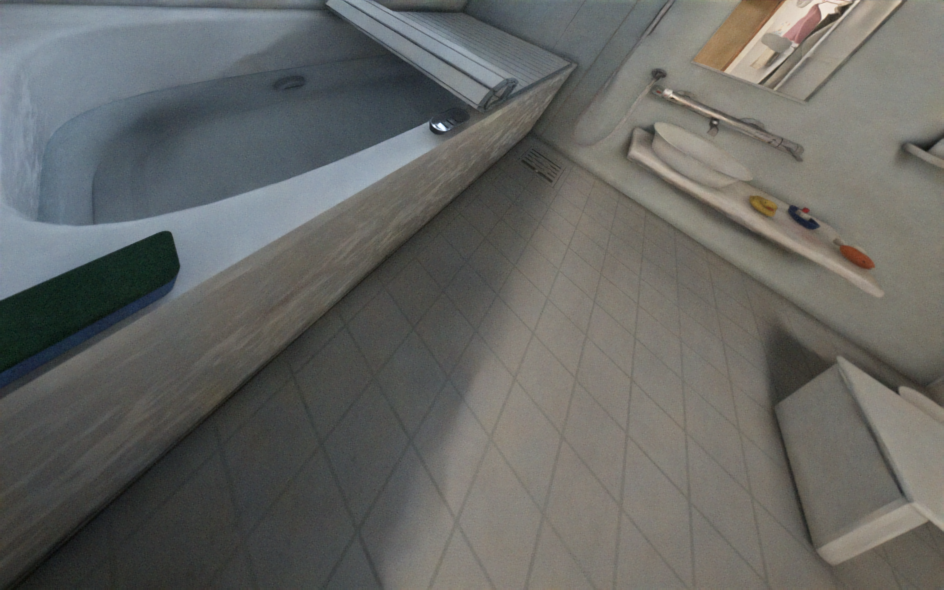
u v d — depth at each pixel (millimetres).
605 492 489
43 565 327
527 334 672
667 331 769
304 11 1009
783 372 756
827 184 952
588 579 412
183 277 260
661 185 1200
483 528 426
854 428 541
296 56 1009
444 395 542
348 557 379
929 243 838
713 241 1098
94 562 336
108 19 614
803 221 883
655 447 557
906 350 846
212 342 342
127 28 629
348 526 399
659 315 804
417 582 377
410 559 390
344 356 552
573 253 912
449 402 535
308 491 414
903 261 860
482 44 1233
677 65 1199
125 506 369
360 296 648
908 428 531
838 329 918
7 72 419
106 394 257
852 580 477
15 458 222
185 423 411
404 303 660
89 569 332
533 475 484
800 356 809
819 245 817
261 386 490
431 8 1587
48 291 212
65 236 263
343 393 509
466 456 483
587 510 467
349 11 968
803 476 558
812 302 952
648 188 1224
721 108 1113
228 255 285
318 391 503
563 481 488
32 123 472
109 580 330
